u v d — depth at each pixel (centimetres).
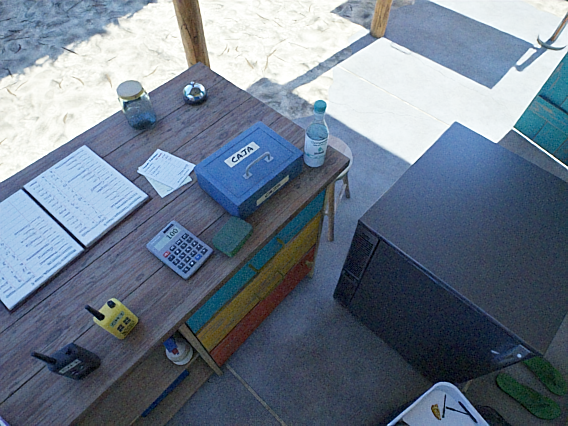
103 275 93.0
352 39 297.7
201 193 106.5
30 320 86.9
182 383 151.3
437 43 295.7
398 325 147.1
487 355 115.5
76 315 87.6
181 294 90.5
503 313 102.0
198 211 103.3
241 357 168.1
